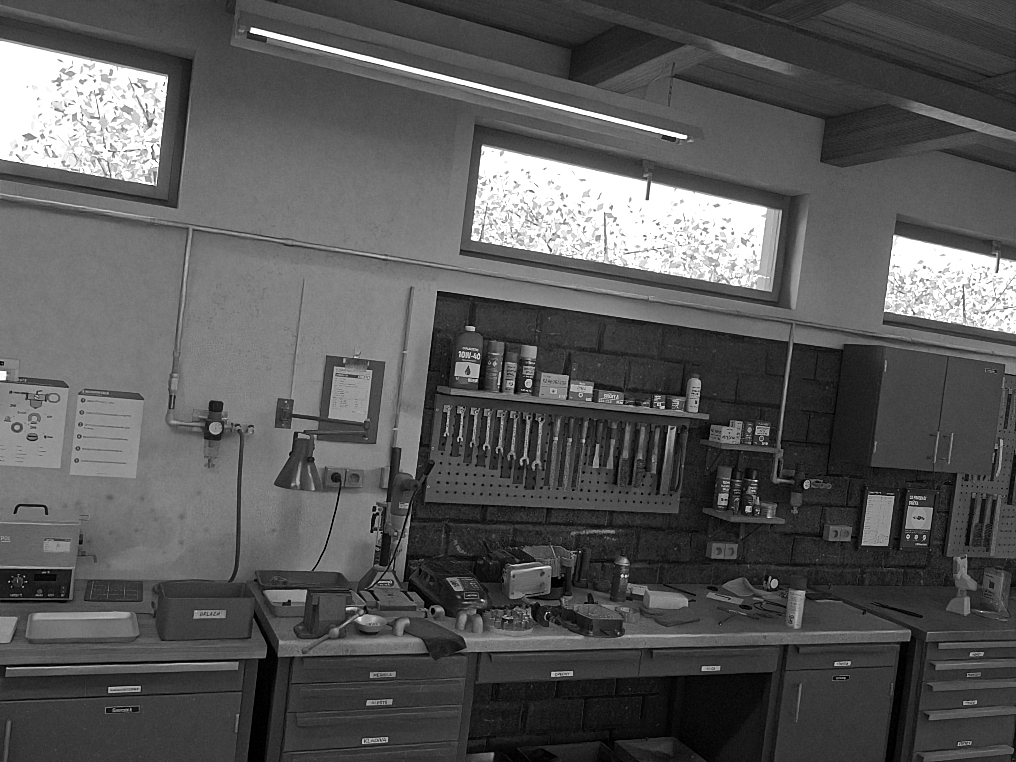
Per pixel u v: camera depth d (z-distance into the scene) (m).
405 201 3.519
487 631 3.098
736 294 4.277
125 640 2.589
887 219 4.497
